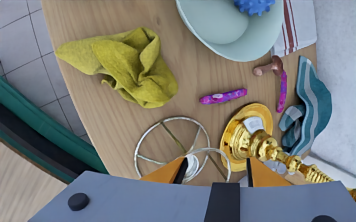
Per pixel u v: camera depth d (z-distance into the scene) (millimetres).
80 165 587
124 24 179
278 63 262
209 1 207
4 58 500
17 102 465
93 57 151
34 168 318
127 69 166
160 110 225
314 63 361
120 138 212
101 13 165
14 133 405
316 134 358
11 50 507
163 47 205
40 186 332
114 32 177
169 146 244
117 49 153
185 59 221
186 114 242
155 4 186
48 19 142
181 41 212
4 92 433
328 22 300
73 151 598
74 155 603
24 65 551
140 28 165
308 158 482
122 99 201
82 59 145
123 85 166
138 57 170
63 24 151
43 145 494
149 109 218
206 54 231
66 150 584
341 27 276
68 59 141
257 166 80
